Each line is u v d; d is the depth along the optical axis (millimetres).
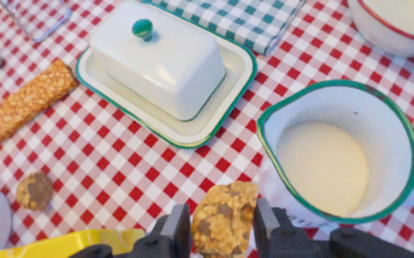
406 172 147
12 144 308
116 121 302
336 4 325
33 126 312
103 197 276
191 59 247
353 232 83
